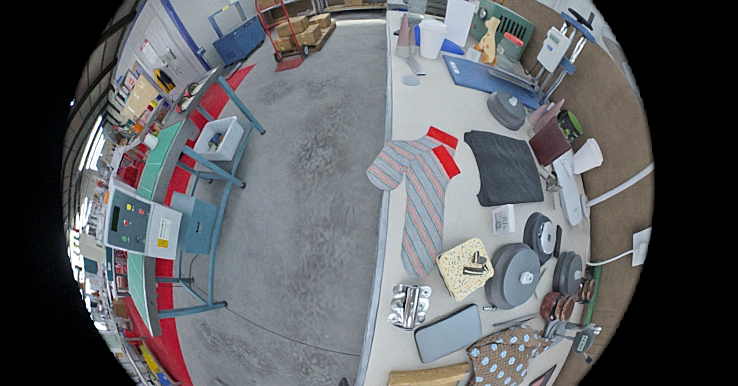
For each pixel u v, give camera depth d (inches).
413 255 9.54
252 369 25.75
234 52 81.11
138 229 11.84
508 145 11.19
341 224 42.11
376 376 6.56
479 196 10.27
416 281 9.03
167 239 18.95
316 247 40.54
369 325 8.28
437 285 8.75
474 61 16.34
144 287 10.40
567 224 7.85
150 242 14.41
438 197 10.64
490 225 9.57
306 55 73.57
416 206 10.59
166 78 68.24
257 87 70.25
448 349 6.41
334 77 63.97
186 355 21.95
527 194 9.41
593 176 6.59
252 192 47.99
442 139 12.19
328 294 36.01
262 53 90.48
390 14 25.73
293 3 103.41
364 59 67.90
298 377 25.82
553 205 8.62
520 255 6.94
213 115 68.77
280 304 35.43
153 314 9.56
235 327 32.14
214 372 21.61
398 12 26.50
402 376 5.91
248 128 47.98
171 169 22.03
